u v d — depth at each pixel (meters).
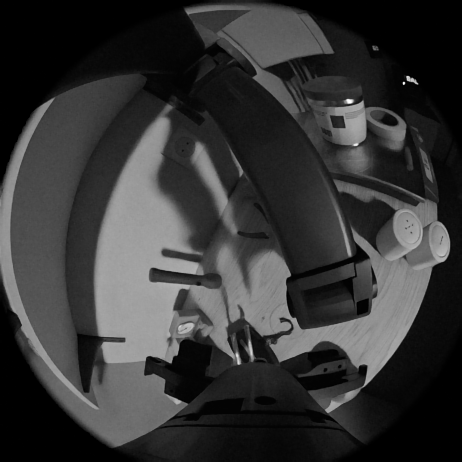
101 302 0.222
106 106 0.067
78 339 0.144
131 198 0.225
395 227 0.090
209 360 0.080
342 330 0.150
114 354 0.259
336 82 0.072
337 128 0.137
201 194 0.338
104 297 0.228
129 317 0.292
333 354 0.067
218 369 0.091
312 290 0.090
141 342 0.340
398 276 0.111
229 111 0.072
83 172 0.126
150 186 0.244
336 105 0.097
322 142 0.199
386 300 0.116
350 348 0.128
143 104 0.143
